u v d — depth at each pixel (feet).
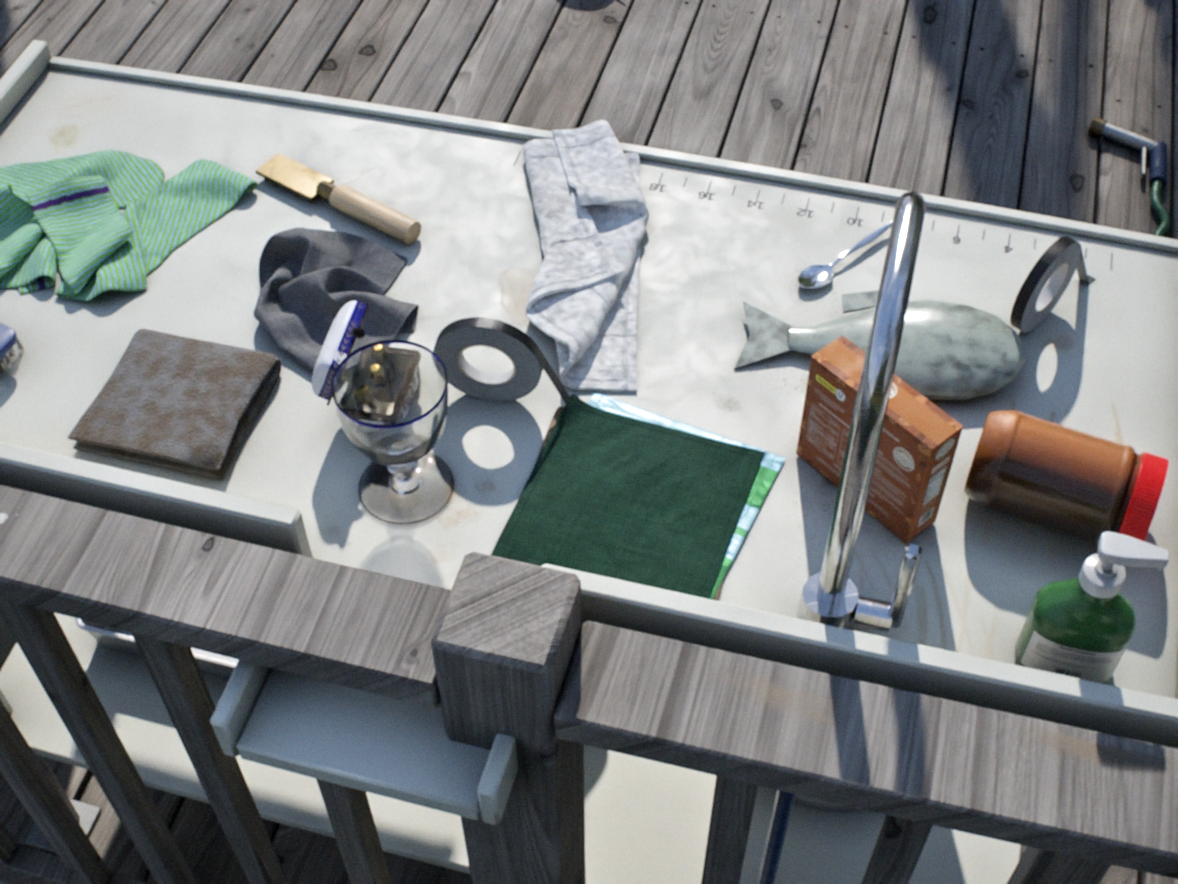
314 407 4.540
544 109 10.060
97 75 5.619
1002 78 10.187
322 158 5.268
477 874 4.529
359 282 4.806
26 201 5.144
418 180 5.180
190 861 6.743
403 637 3.760
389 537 4.230
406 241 4.938
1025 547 4.156
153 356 4.577
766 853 5.103
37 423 4.526
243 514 4.009
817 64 10.312
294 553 4.078
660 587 4.090
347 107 5.411
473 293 4.827
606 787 5.804
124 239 4.898
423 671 3.697
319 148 5.303
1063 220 4.951
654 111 10.019
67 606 3.903
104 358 4.689
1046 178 9.528
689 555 4.148
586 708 3.622
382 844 5.676
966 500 4.263
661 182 5.144
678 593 3.821
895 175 9.566
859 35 10.519
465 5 10.839
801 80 10.201
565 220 4.946
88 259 4.844
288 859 6.742
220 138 5.355
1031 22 10.596
